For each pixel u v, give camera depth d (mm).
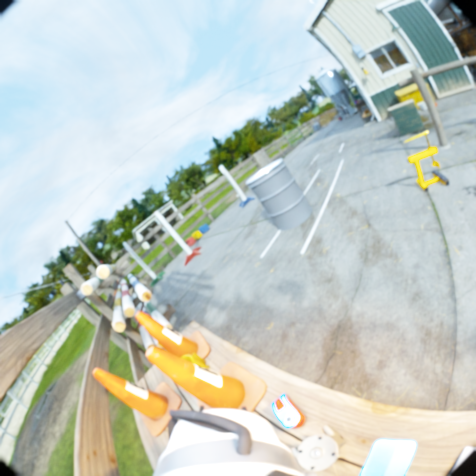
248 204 5660
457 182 810
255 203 5164
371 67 3001
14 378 158
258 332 1348
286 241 2288
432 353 403
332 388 652
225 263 2974
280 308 1426
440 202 903
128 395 401
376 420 158
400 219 1186
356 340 790
